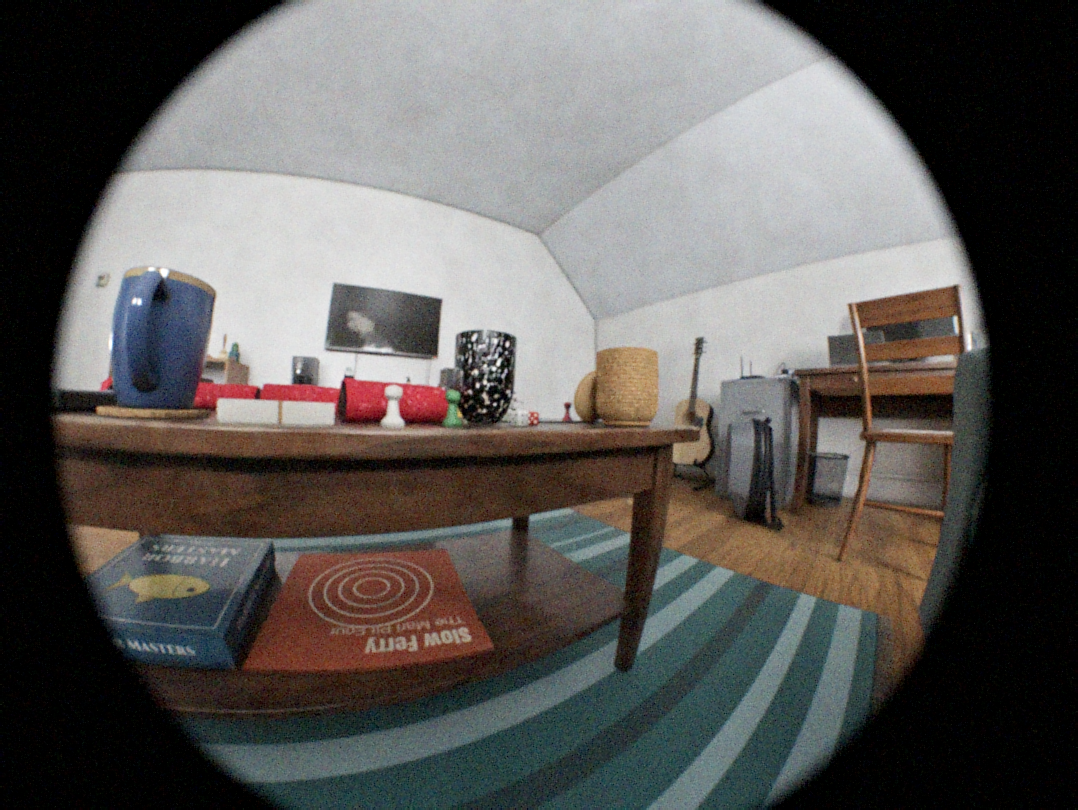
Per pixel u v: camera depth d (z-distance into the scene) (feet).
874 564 1.702
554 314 10.051
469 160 6.079
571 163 6.108
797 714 0.700
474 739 0.893
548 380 9.919
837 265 4.059
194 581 0.775
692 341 7.583
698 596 2.021
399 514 0.746
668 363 8.301
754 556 2.568
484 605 1.361
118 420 0.297
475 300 8.533
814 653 1.044
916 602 0.957
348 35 2.340
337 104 3.780
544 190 7.262
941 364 1.685
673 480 6.686
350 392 0.773
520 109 4.516
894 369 2.307
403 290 7.425
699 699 1.019
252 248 5.236
